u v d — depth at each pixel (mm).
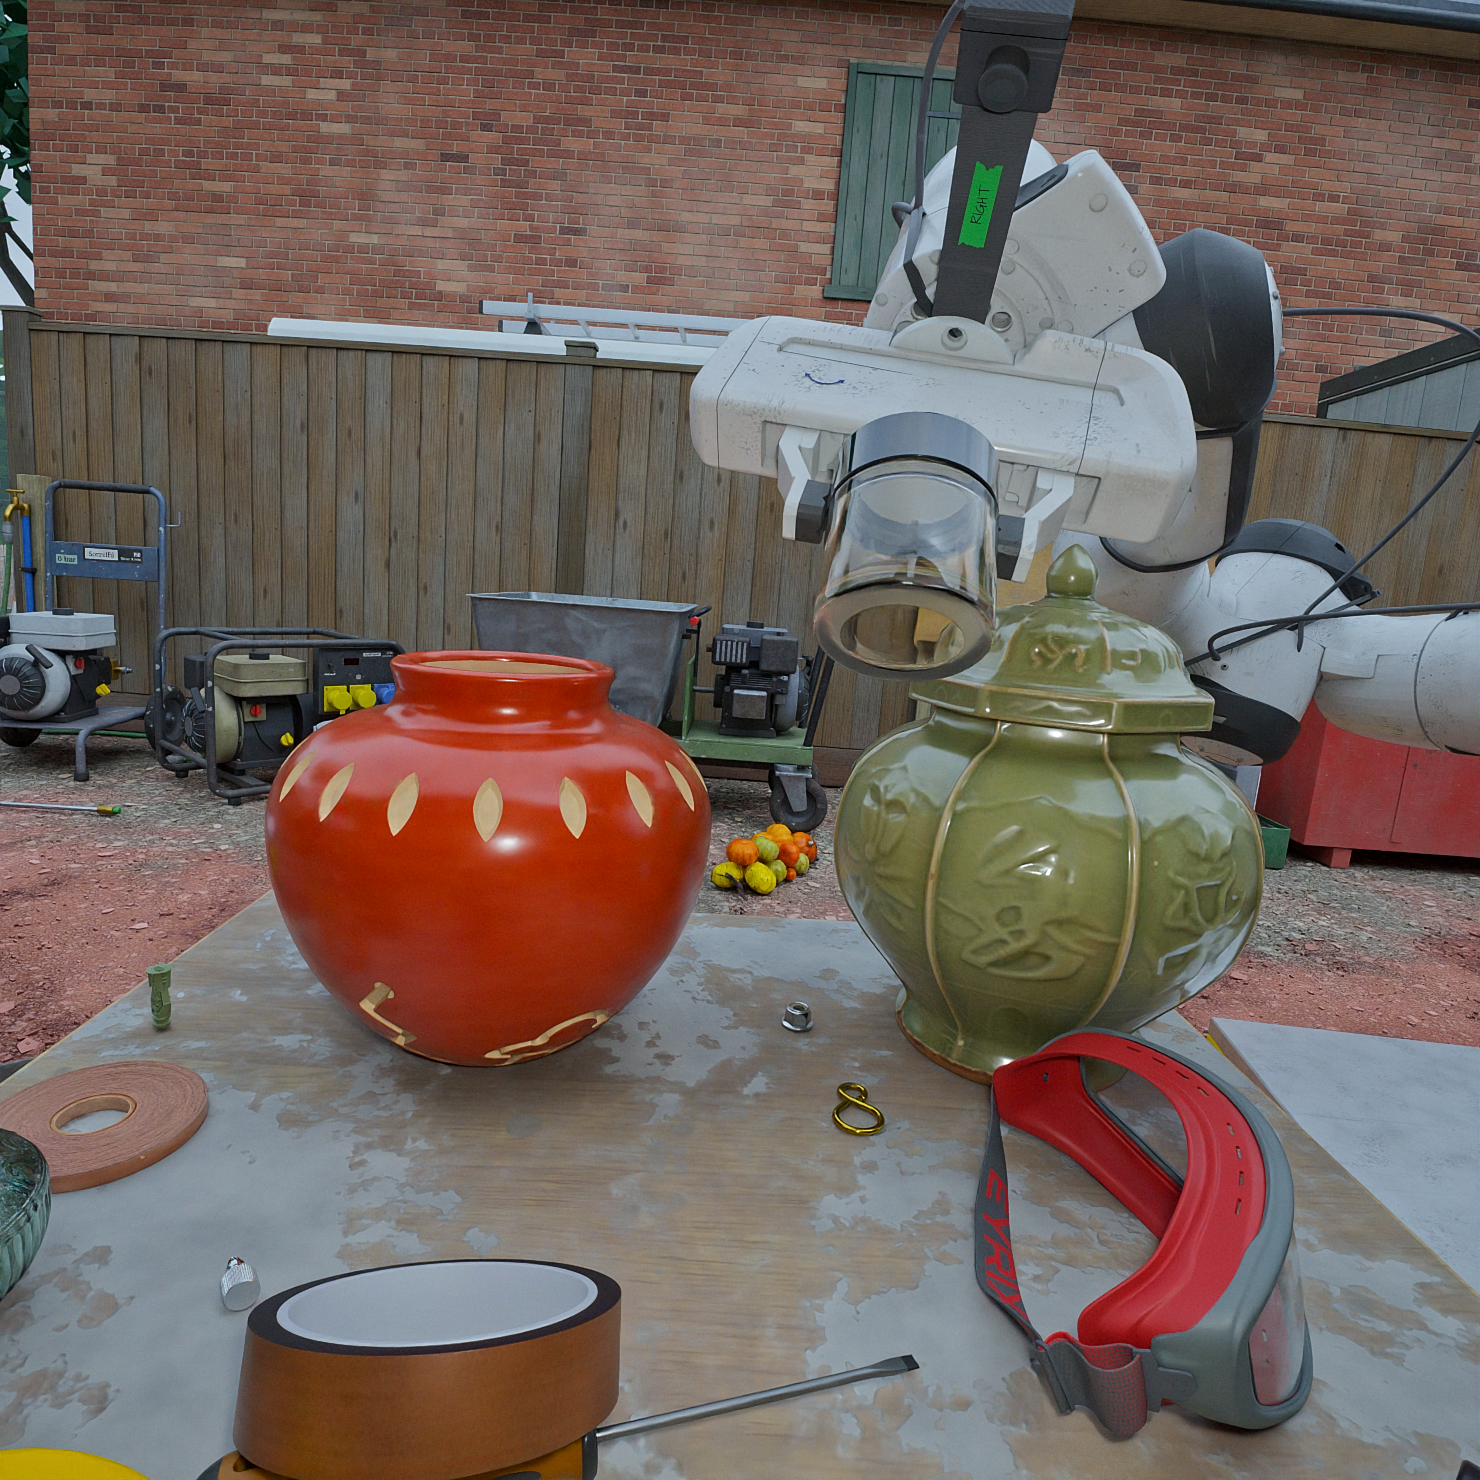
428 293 6666
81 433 3213
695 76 6385
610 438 3199
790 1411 256
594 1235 320
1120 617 426
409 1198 331
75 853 2090
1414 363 4821
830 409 348
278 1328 207
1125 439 336
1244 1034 745
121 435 3216
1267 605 722
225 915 1811
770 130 6446
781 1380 266
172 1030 430
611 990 390
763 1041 467
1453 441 3168
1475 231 6499
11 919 1705
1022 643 413
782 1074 437
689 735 2738
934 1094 429
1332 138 6403
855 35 6329
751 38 6341
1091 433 338
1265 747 721
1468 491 3198
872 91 6380
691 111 6426
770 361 369
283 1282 287
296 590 3305
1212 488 551
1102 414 346
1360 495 3205
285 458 3225
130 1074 380
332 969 365
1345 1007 1782
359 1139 362
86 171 6533
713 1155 371
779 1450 244
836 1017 500
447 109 6440
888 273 402
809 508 327
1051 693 394
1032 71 305
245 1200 322
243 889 1949
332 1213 319
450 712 381
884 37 6329
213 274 6652
